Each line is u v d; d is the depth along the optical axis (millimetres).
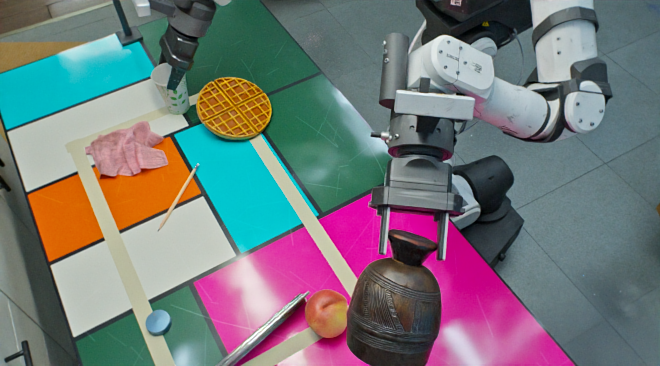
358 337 712
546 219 2147
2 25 2907
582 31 848
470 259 1127
